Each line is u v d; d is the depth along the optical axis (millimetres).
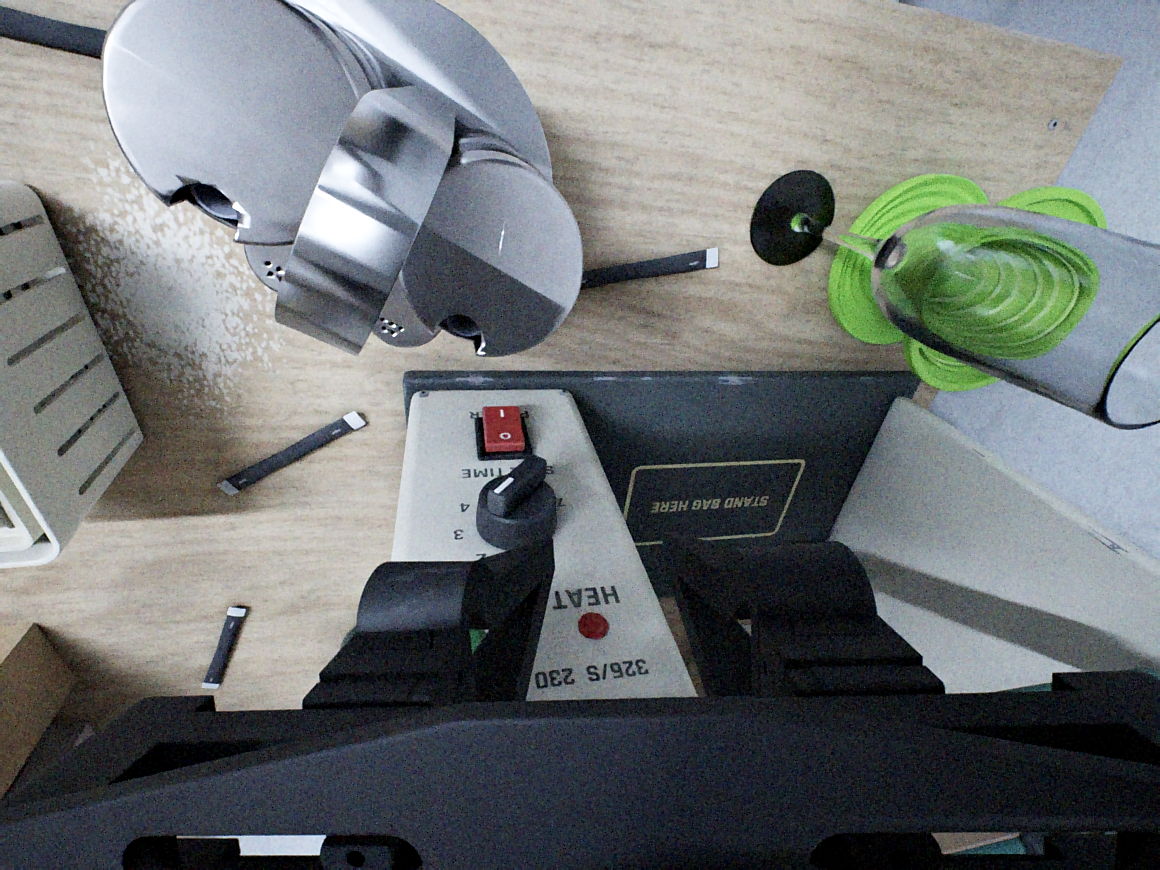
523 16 251
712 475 404
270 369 318
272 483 361
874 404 398
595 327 346
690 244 328
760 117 296
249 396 325
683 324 358
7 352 223
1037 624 301
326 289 103
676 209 315
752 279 350
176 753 68
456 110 208
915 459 378
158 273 279
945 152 329
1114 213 349
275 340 310
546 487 216
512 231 137
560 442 276
